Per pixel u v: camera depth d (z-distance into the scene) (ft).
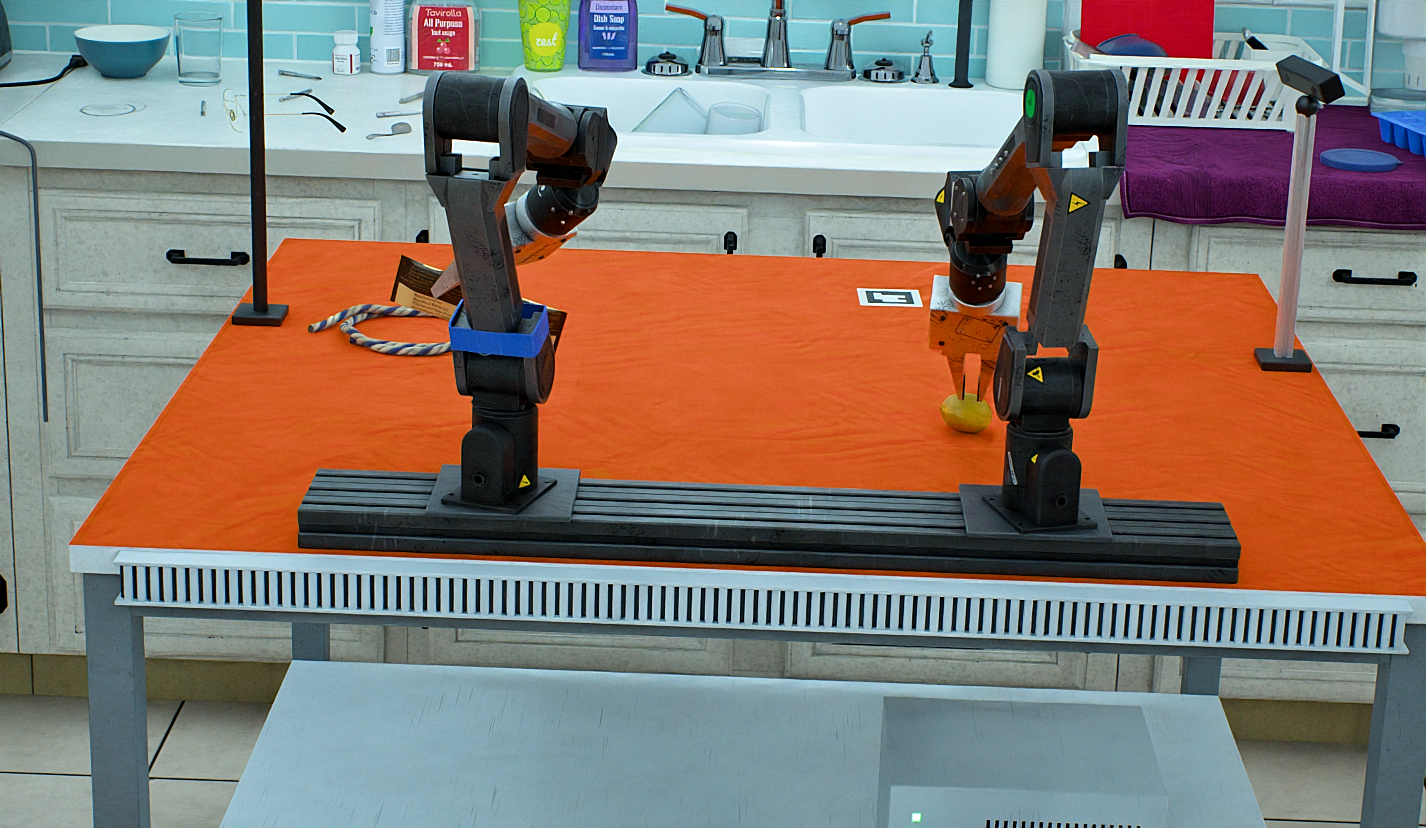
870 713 12.334
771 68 14.422
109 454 13.388
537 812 11.287
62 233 13.062
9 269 13.177
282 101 13.796
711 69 14.425
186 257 12.992
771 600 8.506
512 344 8.443
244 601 8.535
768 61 14.426
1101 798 10.194
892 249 13.018
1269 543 8.955
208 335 13.213
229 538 8.694
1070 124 8.152
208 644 13.677
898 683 12.664
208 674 14.048
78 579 13.588
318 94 14.016
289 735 11.917
